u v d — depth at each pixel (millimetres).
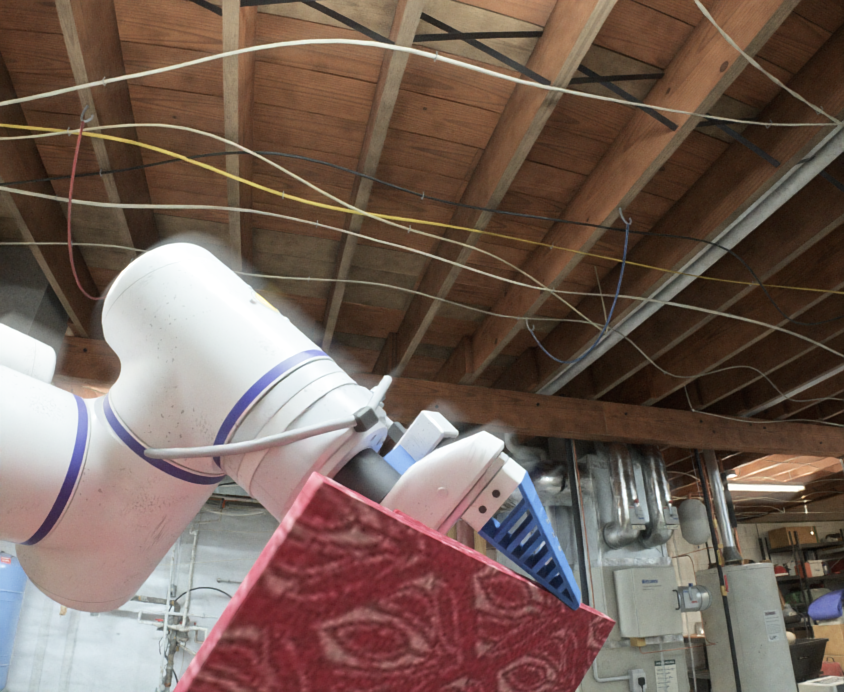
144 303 302
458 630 223
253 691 168
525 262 2210
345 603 184
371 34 1132
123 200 1580
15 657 4339
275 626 169
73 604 298
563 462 3088
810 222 1658
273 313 325
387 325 2710
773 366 2595
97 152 1369
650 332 2517
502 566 249
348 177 1790
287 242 2108
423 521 272
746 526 7523
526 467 3111
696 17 1215
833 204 1566
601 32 1285
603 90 1448
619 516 2762
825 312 2309
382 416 309
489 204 1584
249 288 340
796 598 6774
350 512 178
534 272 2109
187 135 1605
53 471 256
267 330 304
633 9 1217
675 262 1829
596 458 3101
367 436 288
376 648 197
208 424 284
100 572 299
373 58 1378
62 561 290
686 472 4591
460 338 2826
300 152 1686
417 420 366
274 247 2136
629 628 2524
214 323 296
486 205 1588
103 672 4533
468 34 1175
